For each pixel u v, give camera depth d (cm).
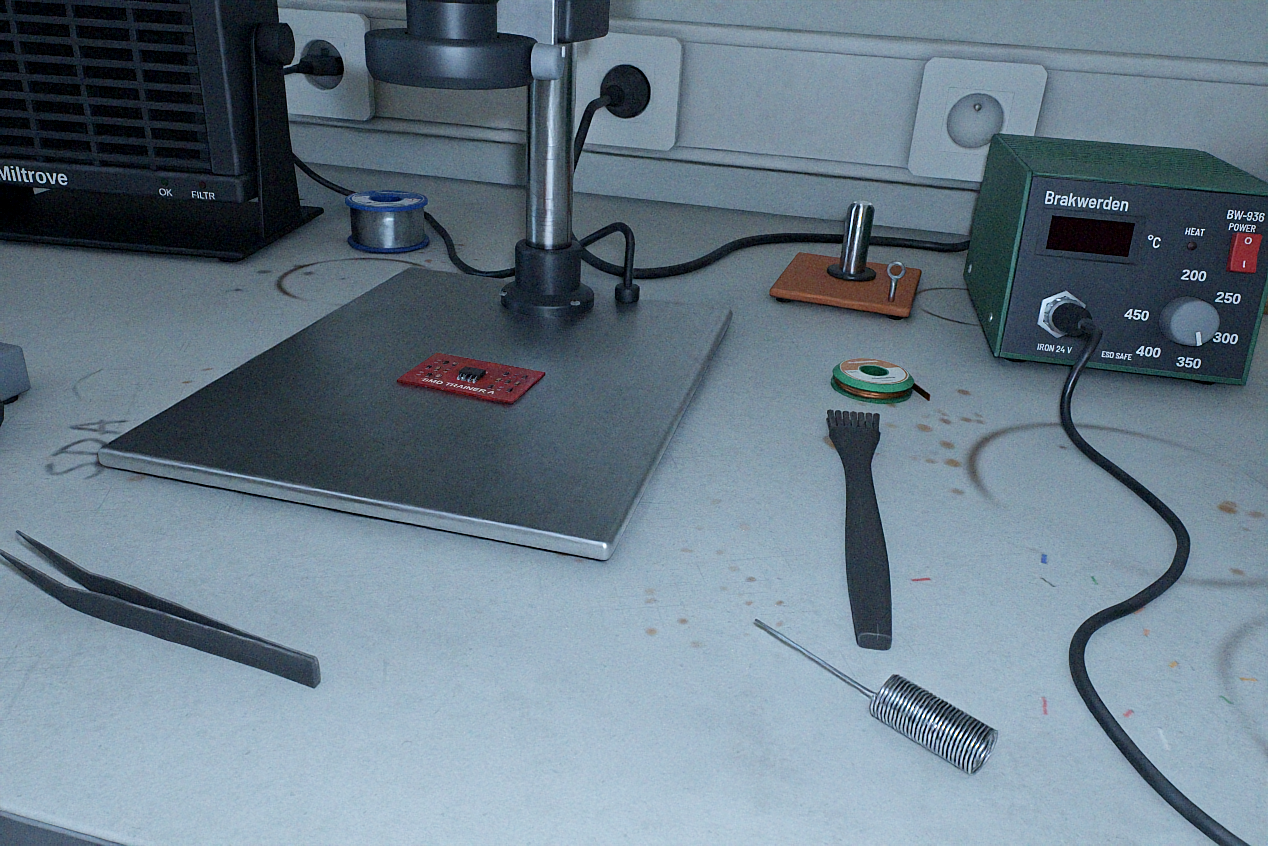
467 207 78.0
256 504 35.3
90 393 43.0
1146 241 49.2
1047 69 67.7
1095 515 37.9
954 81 68.6
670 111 74.3
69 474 36.6
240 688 26.6
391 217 64.2
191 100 60.0
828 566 33.7
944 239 76.8
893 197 79.4
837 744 25.9
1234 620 32.0
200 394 40.7
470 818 23.1
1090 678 29.0
